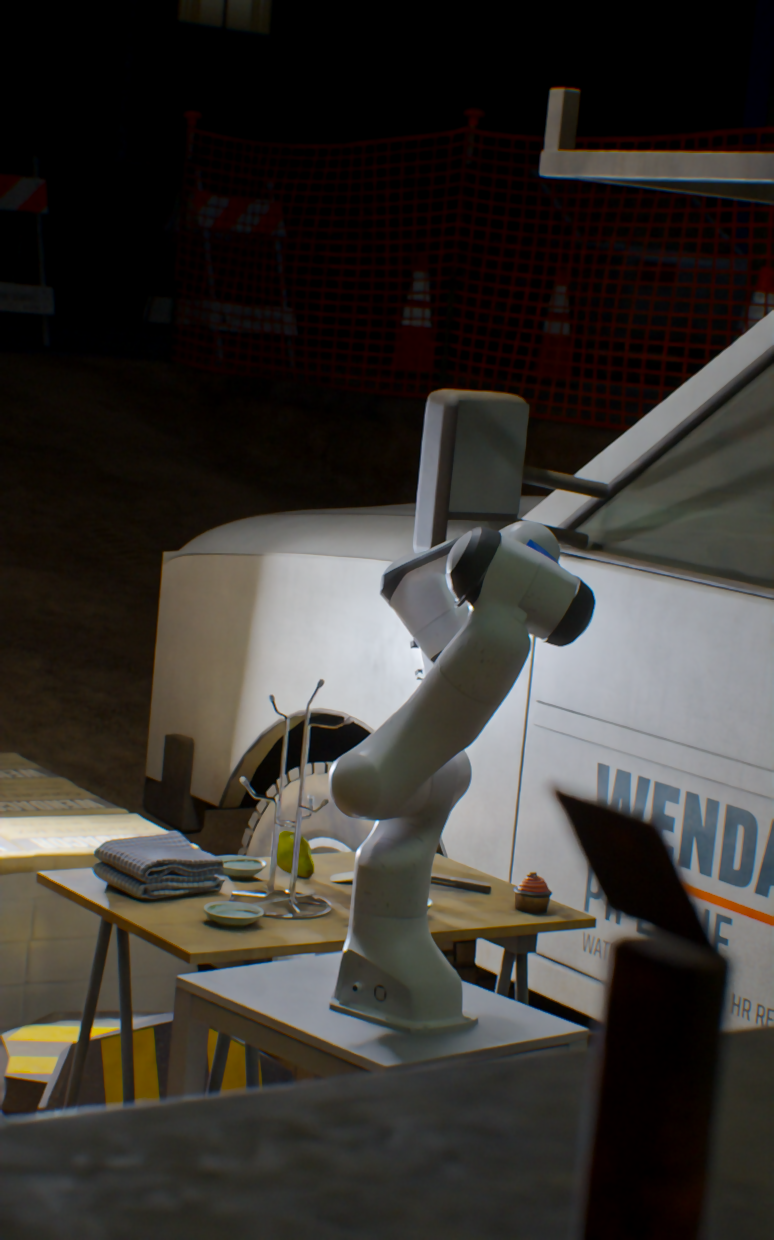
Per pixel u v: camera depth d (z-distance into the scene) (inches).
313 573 217.41
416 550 183.08
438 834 141.56
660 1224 33.12
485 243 437.56
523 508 220.29
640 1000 32.83
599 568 185.50
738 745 173.24
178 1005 144.83
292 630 220.18
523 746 193.44
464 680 136.07
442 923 163.74
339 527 220.54
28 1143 46.39
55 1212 43.15
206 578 232.21
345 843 214.14
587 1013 187.35
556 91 192.56
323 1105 50.05
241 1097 50.08
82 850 209.44
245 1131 48.11
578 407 413.25
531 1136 49.32
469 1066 53.45
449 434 179.98
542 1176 47.12
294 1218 43.88
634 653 182.24
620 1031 33.03
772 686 170.48
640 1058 32.89
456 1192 45.87
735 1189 47.37
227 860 173.10
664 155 182.33
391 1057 133.19
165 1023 180.39
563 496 191.48
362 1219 44.12
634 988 32.86
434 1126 49.39
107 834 216.04
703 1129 33.22
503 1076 52.97
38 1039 195.34
